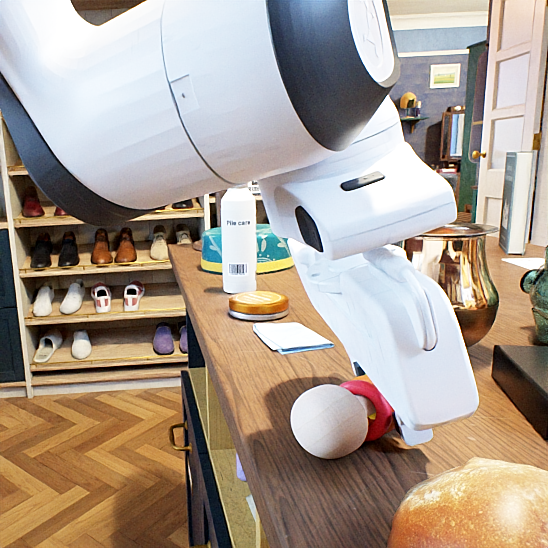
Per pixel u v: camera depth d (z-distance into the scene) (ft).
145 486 5.877
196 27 0.647
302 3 0.594
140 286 8.719
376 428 1.112
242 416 1.288
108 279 9.086
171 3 0.685
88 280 9.077
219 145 0.701
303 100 0.622
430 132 24.013
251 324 2.001
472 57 15.109
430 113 23.831
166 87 0.684
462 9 22.074
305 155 0.701
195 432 3.284
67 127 0.789
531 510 0.617
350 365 1.562
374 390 1.118
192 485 3.631
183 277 2.888
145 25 0.707
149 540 5.028
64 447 6.796
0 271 7.888
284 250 2.902
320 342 1.718
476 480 0.681
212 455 2.955
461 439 1.133
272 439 1.176
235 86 0.638
